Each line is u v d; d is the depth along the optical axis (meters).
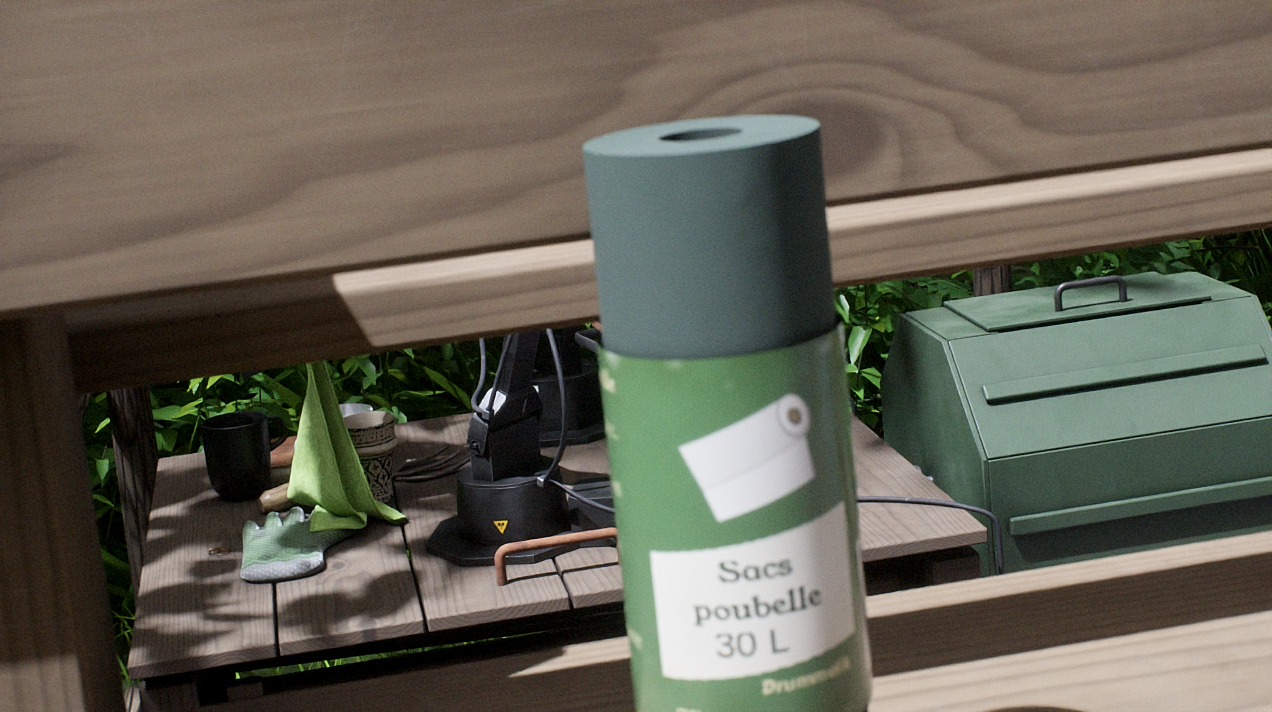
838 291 5.088
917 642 0.563
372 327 0.566
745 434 0.403
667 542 0.412
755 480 0.405
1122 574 0.597
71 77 0.452
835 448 0.414
